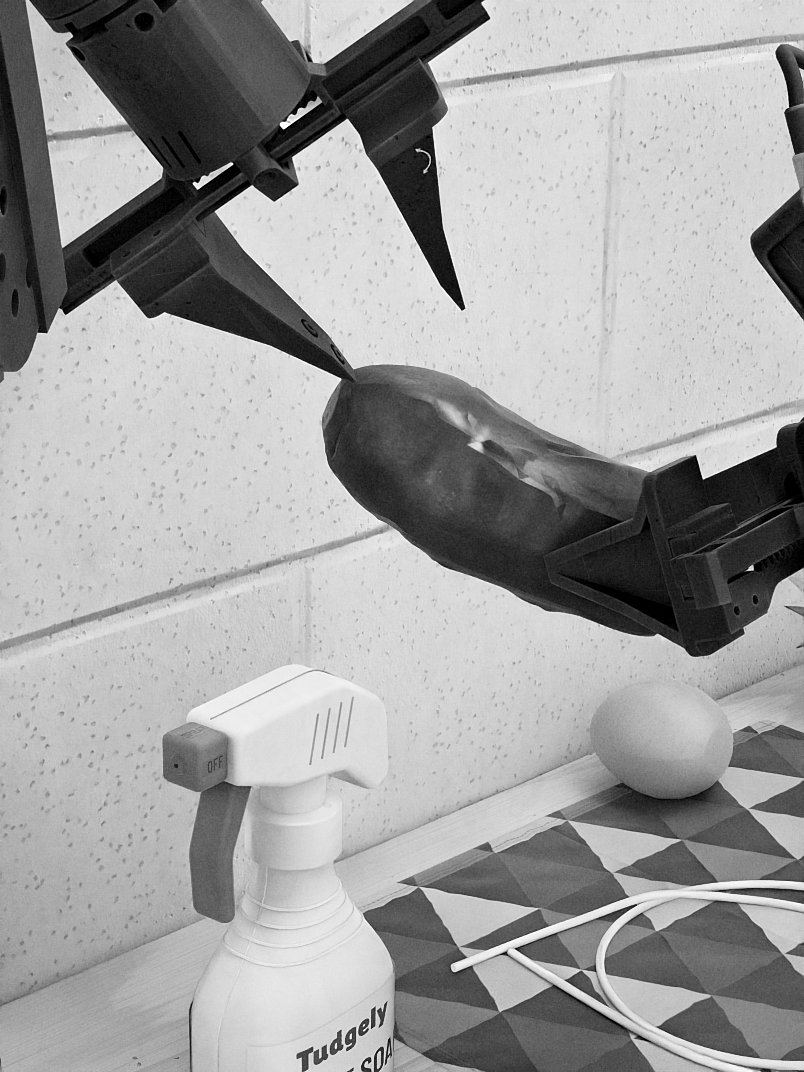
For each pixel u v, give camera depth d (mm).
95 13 696
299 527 1041
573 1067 939
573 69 1090
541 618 1178
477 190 1066
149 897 1035
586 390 1157
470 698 1155
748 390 1251
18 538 932
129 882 1024
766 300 1242
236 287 746
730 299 1220
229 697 753
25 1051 946
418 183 739
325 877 782
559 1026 968
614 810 1158
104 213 921
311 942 778
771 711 1277
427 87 736
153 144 730
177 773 729
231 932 787
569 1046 954
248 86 715
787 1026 970
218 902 752
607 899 1072
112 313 936
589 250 1131
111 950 1027
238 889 1073
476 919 1052
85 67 720
